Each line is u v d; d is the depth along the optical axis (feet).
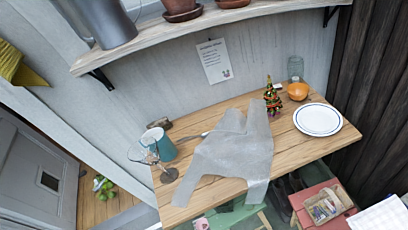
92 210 4.375
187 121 2.327
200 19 1.389
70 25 0.995
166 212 1.738
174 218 1.710
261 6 1.517
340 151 3.761
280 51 2.330
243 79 2.410
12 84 1.014
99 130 1.913
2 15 0.878
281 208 4.333
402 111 2.116
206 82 2.194
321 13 2.126
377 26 1.816
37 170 3.516
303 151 2.078
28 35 0.986
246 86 2.517
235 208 2.831
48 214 3.432
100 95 1.654
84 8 0.919
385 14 1.661
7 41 0.953
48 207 3.545
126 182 2.653
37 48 1.061
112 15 1.050
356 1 1.847
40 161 3.671
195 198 1.807
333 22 2.298
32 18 0.929
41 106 1.340
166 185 1.878
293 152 2.071
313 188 2.992
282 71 2.596
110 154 2.215
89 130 1.842
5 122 2.913
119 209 4.391
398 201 1.455
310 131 2.153
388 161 2.712
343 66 2.590
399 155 2.474
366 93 2.488
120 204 4.456
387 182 2.974
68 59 1.231
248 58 2.209
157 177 1.926
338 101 3.081
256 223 4.237
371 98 2.440
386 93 2.197
